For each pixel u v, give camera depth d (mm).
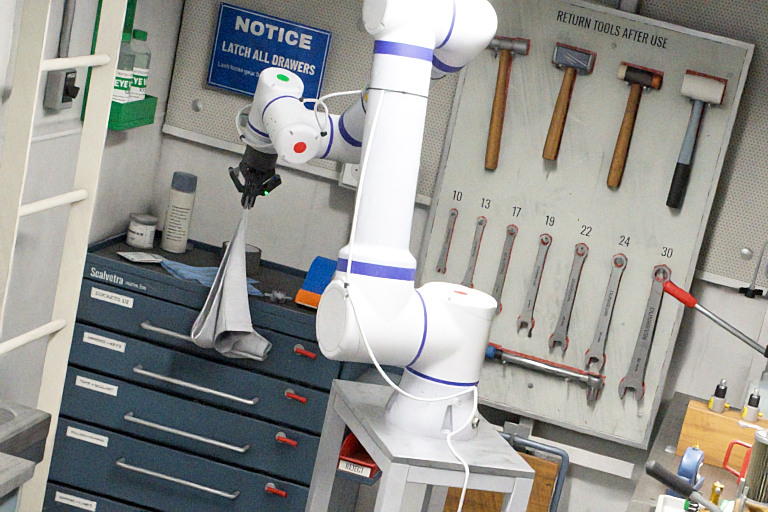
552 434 5027
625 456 5009
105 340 4603
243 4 4859
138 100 4487
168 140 5008
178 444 4637
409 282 3736
